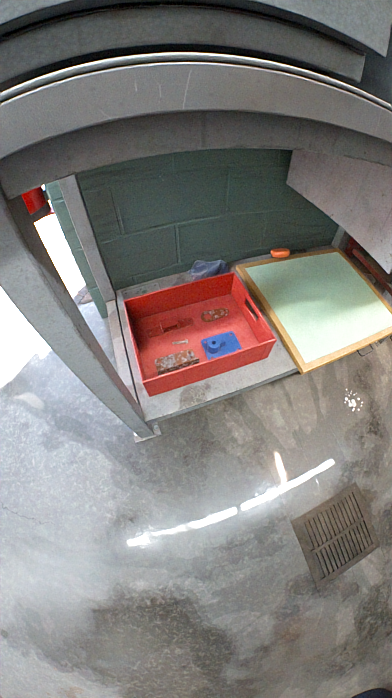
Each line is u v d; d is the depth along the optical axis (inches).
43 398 35.86
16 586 19.76
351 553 23.11
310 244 44.97
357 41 3.06
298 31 3.61
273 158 27.46
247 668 14.68
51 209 26.07
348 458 30.29
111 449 32.08
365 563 21.64
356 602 18.45
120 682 12.74
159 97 3.76
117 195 26.33
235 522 26.97
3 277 7.45
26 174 5.19
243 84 3.80
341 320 33.46
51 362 39.31
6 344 41.50
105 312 42.68
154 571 23.56
